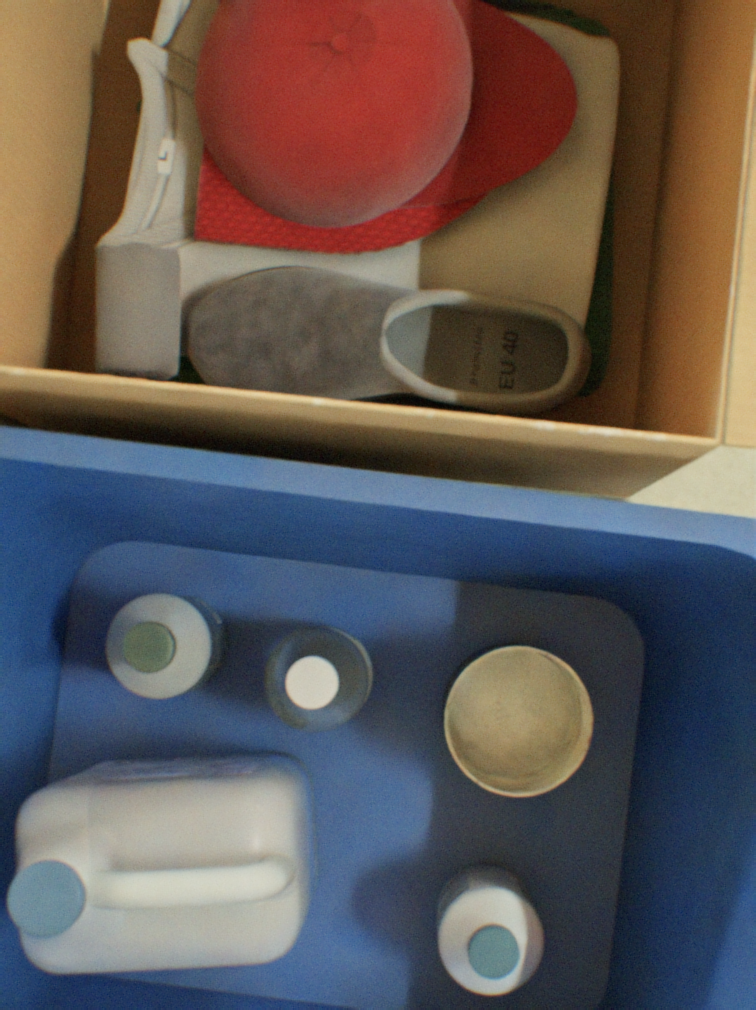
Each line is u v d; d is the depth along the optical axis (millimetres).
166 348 1246
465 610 1390
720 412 978
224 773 1189
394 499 1037
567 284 1296
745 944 1059
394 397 1368
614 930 1377
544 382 1274
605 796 1384
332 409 988
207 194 1284
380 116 1181
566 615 1390
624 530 1036
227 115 1224
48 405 1138
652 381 1302
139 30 1408
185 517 1211
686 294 1161
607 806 1384
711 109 1132
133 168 1310
